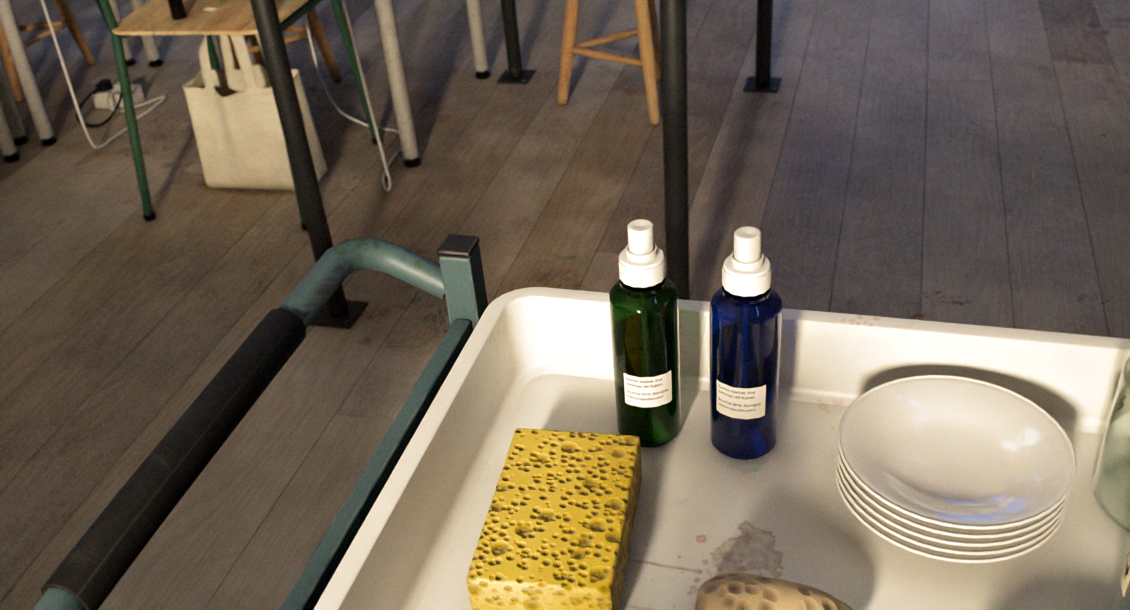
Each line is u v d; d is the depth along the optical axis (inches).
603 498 21.87
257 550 67.01
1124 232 87.88
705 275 87.72
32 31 152.59
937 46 121.18
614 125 111.58
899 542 21.11
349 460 73.03
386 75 127.27
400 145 111.81
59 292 93.71
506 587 20.39
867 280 85.27
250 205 103.73
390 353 82.54
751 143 105.80
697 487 23.69
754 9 134.86
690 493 23.56
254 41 128.64
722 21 132.47
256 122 101.46
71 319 90.05
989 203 93.15
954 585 20.99
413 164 107.35
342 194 104.08
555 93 119.28
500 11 141.73
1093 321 78.73
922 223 91.40
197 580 65.40
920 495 21.36
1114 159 97.71
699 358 26.24
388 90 123.62
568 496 21.99
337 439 74.89
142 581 65.67
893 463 22.21
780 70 119.25
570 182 102.41
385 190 104.06
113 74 135.00
